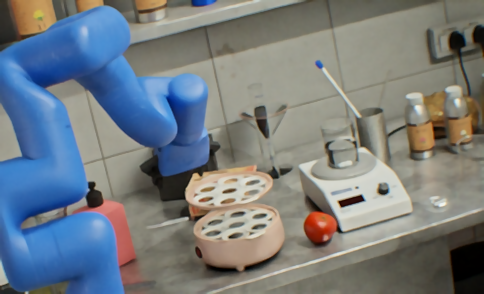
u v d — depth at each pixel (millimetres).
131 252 2314
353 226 2228
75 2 2372
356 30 2679
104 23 1750
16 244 1652
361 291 2235
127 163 2659
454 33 2685
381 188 2242
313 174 2356
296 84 2689
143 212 2549
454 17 2725
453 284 2462
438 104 2580
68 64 1697
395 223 2219
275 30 2633
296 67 2675
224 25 2602
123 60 1925
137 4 2380
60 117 1681
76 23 1699
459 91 2439
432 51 2726
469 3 2722
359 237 2196
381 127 2486
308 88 2699
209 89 2644
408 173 2438
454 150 2485
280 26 2633
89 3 2356
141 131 1976
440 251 2248
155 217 2508
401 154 2548
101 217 1695
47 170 1663
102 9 1781
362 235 2201
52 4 2497
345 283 2220
